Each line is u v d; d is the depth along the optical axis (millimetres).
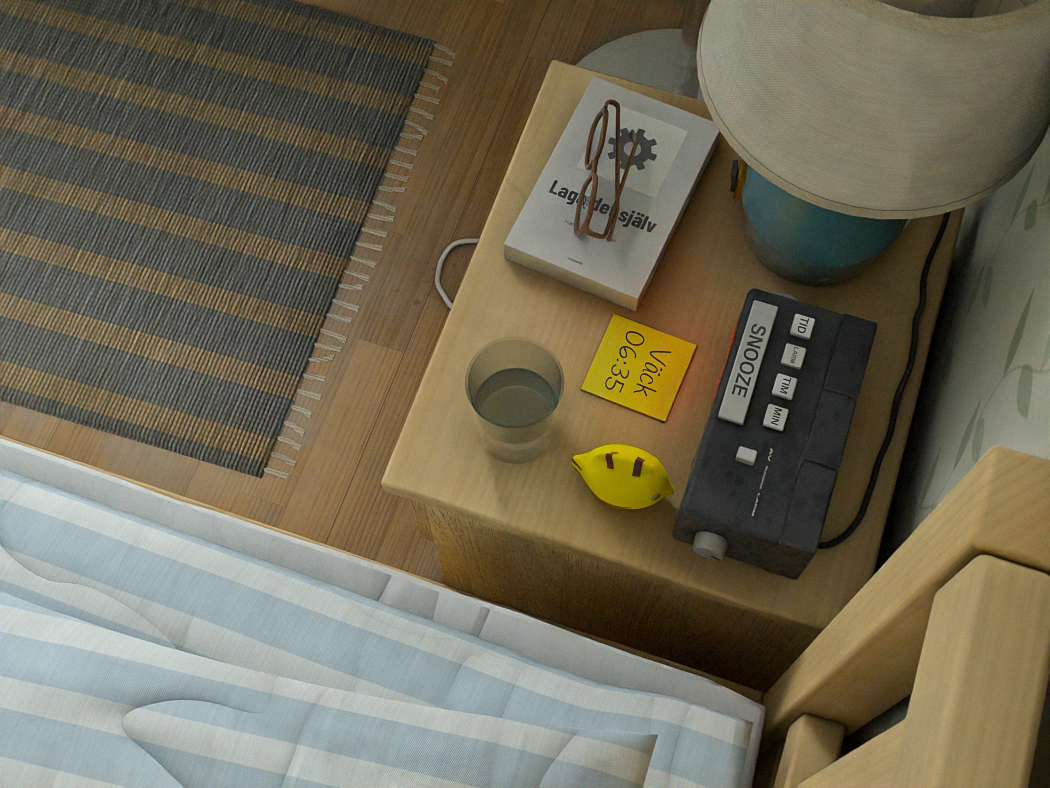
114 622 988
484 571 1286
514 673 988
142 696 876
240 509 1664
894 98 818
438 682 976
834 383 1030
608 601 1231
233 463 1683
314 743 856
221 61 1917
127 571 1009
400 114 1880
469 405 1112
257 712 871
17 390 1722
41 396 1719
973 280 1123
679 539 1054
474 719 879
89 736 857
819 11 798
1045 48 809
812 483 999
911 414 1107
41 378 1728
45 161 1854
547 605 1326
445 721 874
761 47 858
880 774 678
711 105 938
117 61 1917
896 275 1156
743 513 990
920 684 596
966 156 866
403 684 973
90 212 1822
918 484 1079
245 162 1851
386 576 1076
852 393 1027
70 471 1113
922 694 587
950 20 764
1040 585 561
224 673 897
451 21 1947
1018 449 785
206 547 1035
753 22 857
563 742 874
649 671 1049
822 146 871
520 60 1920
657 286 1153
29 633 913
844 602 1047
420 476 1088
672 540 1067
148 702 874
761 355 1034
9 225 1815
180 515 1099
